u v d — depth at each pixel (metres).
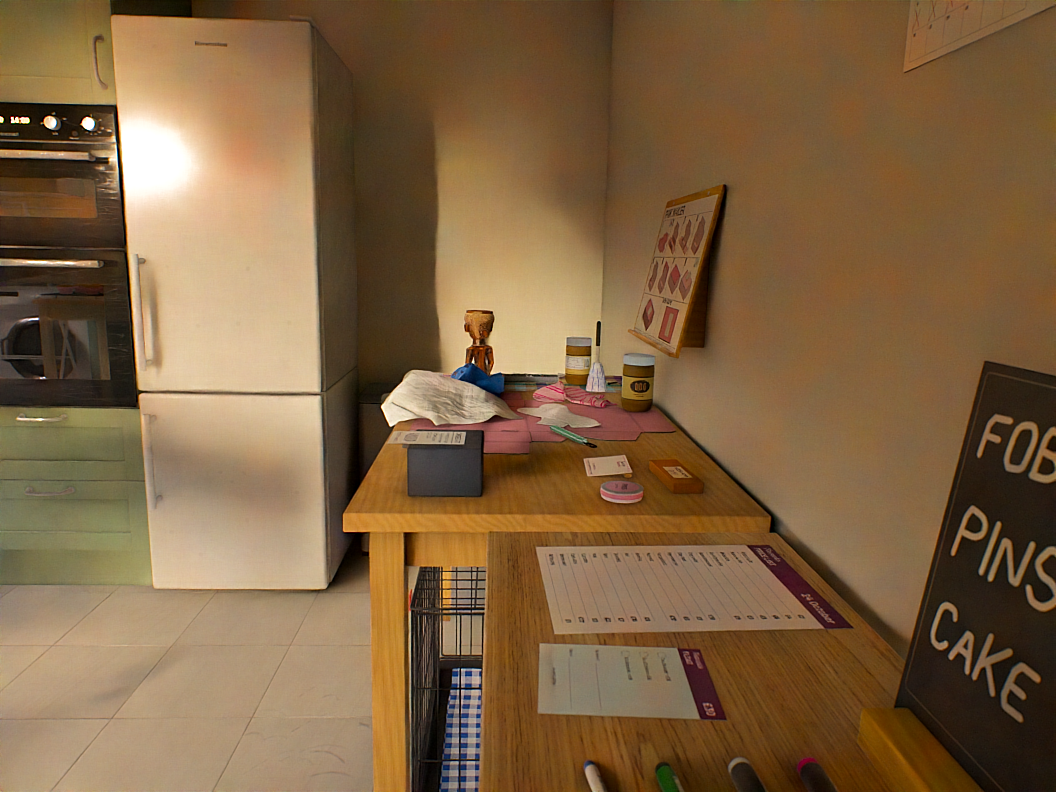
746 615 0.738
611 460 1.270
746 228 1.209
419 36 2.661
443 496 1.078
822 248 0.926
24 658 1.992
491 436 1.432
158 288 2.152
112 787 1.525
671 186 1.737
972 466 0.514
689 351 1.554
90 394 2.223
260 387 2.218
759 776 0.509
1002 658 0.462
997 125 0.604
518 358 2.891
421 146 2.731
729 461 1.279
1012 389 0.486
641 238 2.090
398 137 2.721
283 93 2.069
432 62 2.679
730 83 1.304
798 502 0.987
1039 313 0.554
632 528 1.023
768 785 0.501
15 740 1.663
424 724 1.577
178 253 2.137
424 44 2.667
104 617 2.222
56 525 2.329
